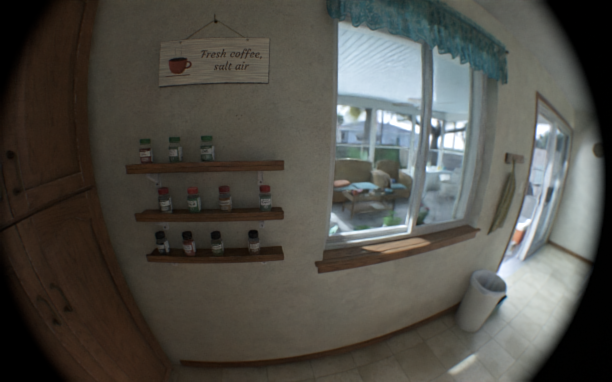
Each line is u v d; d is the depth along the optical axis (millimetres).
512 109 924
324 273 897
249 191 730
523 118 978
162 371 711
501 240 1268
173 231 710
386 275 992
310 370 1004
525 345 714
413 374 875
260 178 698
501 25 750
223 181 702
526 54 854
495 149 958
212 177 691
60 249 353
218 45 565
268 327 934
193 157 660
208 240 747
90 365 308
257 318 902
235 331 905
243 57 593
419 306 1178
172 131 622
